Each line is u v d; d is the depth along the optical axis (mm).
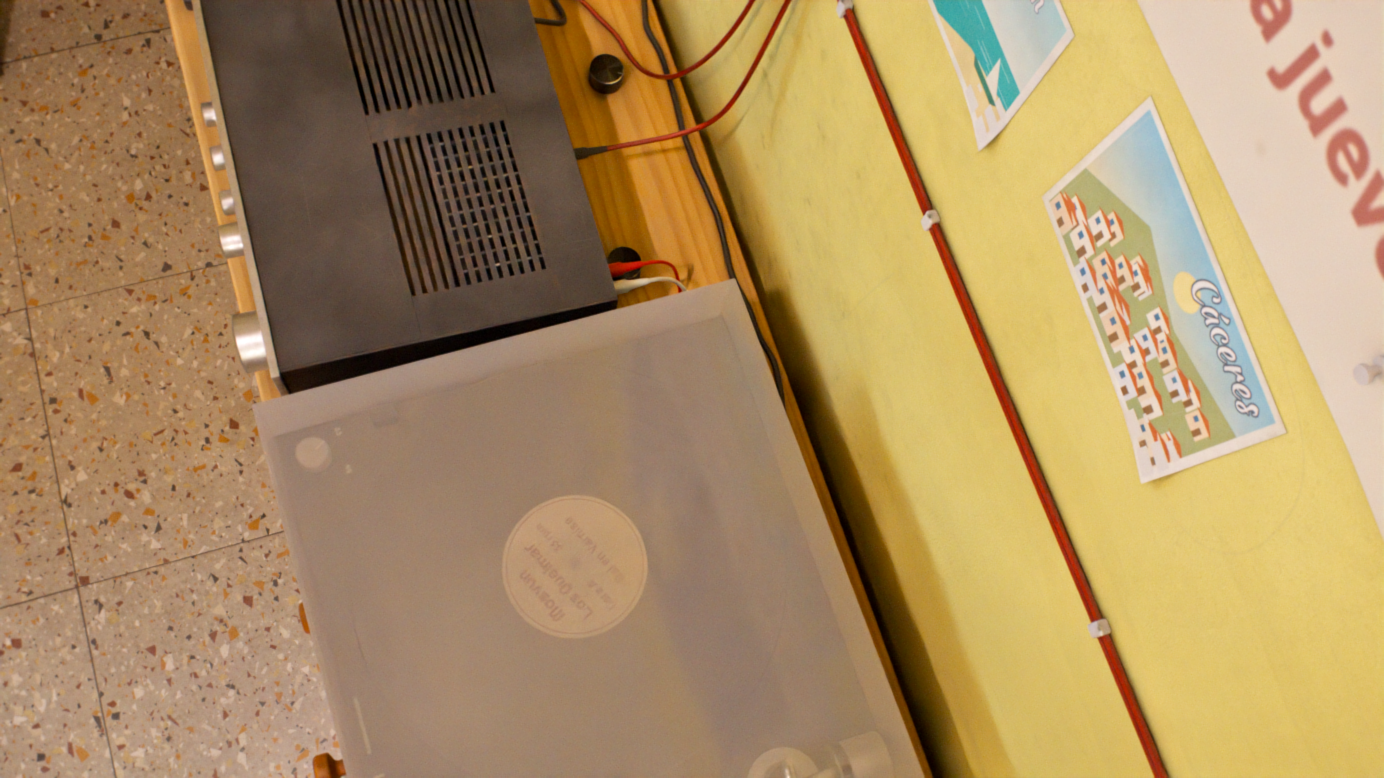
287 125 935
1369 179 418
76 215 1763
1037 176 620
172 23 1062
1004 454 732
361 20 973
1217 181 494
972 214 693
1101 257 584
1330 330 454
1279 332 483
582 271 933
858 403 942
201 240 1779
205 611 1621
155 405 1696
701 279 1058
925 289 776
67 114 1809
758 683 855
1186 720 619
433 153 976
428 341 900
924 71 705
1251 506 527
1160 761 649
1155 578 613
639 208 1071
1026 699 794
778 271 1043
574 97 1096
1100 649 684
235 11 959
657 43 1120
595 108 1095
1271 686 546
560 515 871
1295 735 538
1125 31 525
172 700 1581
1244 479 527
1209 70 479
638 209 1070
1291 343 478
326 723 1600
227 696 1592
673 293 1050
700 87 1120
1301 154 445
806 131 900
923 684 968
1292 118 444
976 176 678
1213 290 513
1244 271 493
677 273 1023
